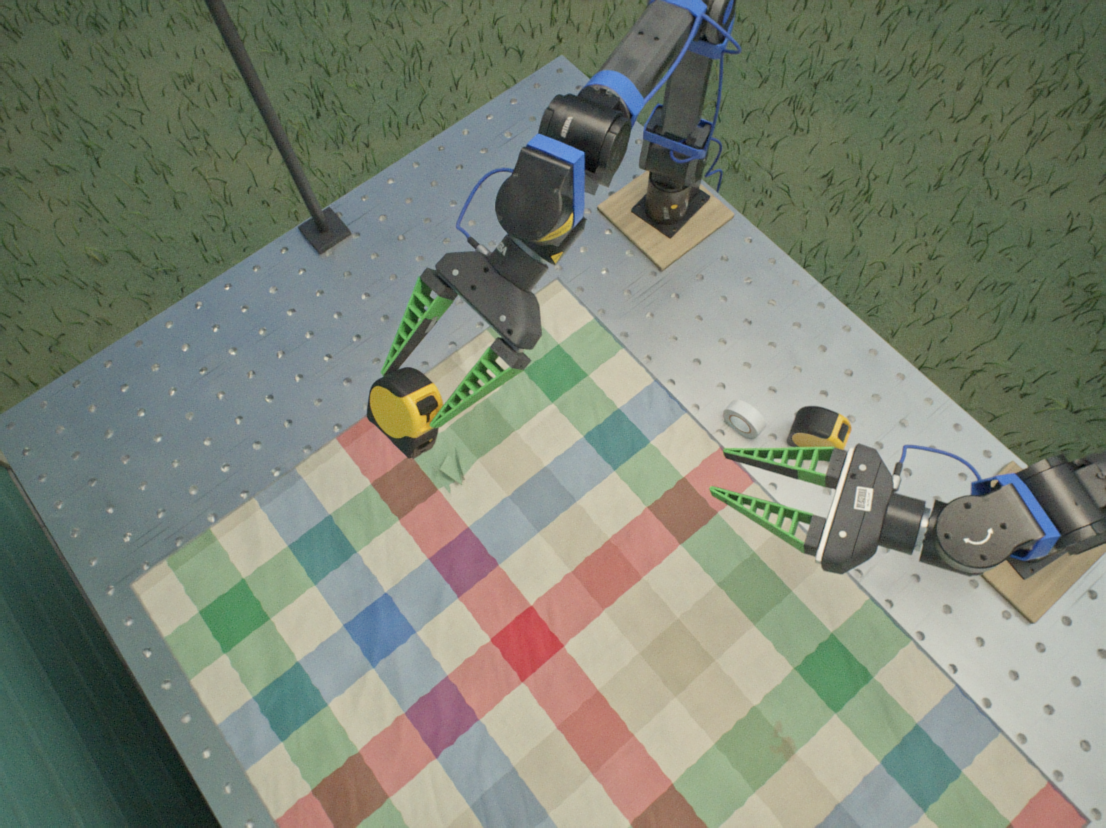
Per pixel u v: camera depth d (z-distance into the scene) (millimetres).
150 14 2511
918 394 1178
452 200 1336
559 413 1182
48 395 1218
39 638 1493
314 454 1168
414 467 1156
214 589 1097
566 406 1186
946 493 1119
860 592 1070
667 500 1126
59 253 2140
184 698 1045
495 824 978
